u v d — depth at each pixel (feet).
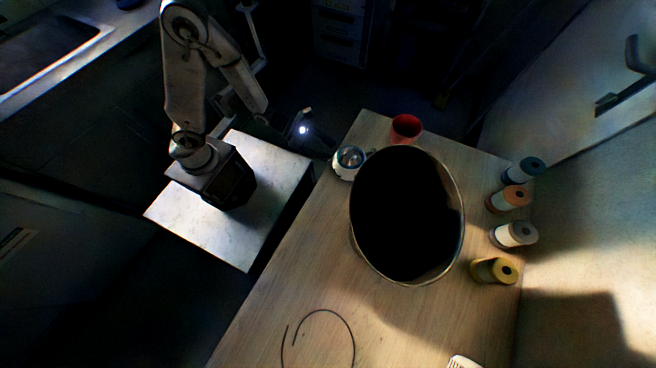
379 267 1.577
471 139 4.957
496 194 2.023
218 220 2.710
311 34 6.657
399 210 1.808
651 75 1.551
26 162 2.539
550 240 1.786
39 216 2.781
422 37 5.905
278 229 3.780
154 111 3.564
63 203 2.944
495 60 5.533
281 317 1.799
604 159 1.655
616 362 1.095
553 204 1.923
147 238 4.392
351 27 5.237
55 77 2.467
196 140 1.815
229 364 1.673
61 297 3.421
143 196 4.022
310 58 7.092
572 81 2.442
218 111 4.737
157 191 4.238
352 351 1.682
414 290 1.852
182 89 1.424
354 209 1.736
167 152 4.077
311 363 1.658
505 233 1.814
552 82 2.824
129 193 3.768
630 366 1.043
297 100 6.274
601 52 2.207
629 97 1.679
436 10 4.738
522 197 1.850
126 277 4.299
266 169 3.013
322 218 2.161
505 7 4.646
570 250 1.587
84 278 3.614
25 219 2.676
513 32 4.919
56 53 3.221
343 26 5.312
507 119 3.620
